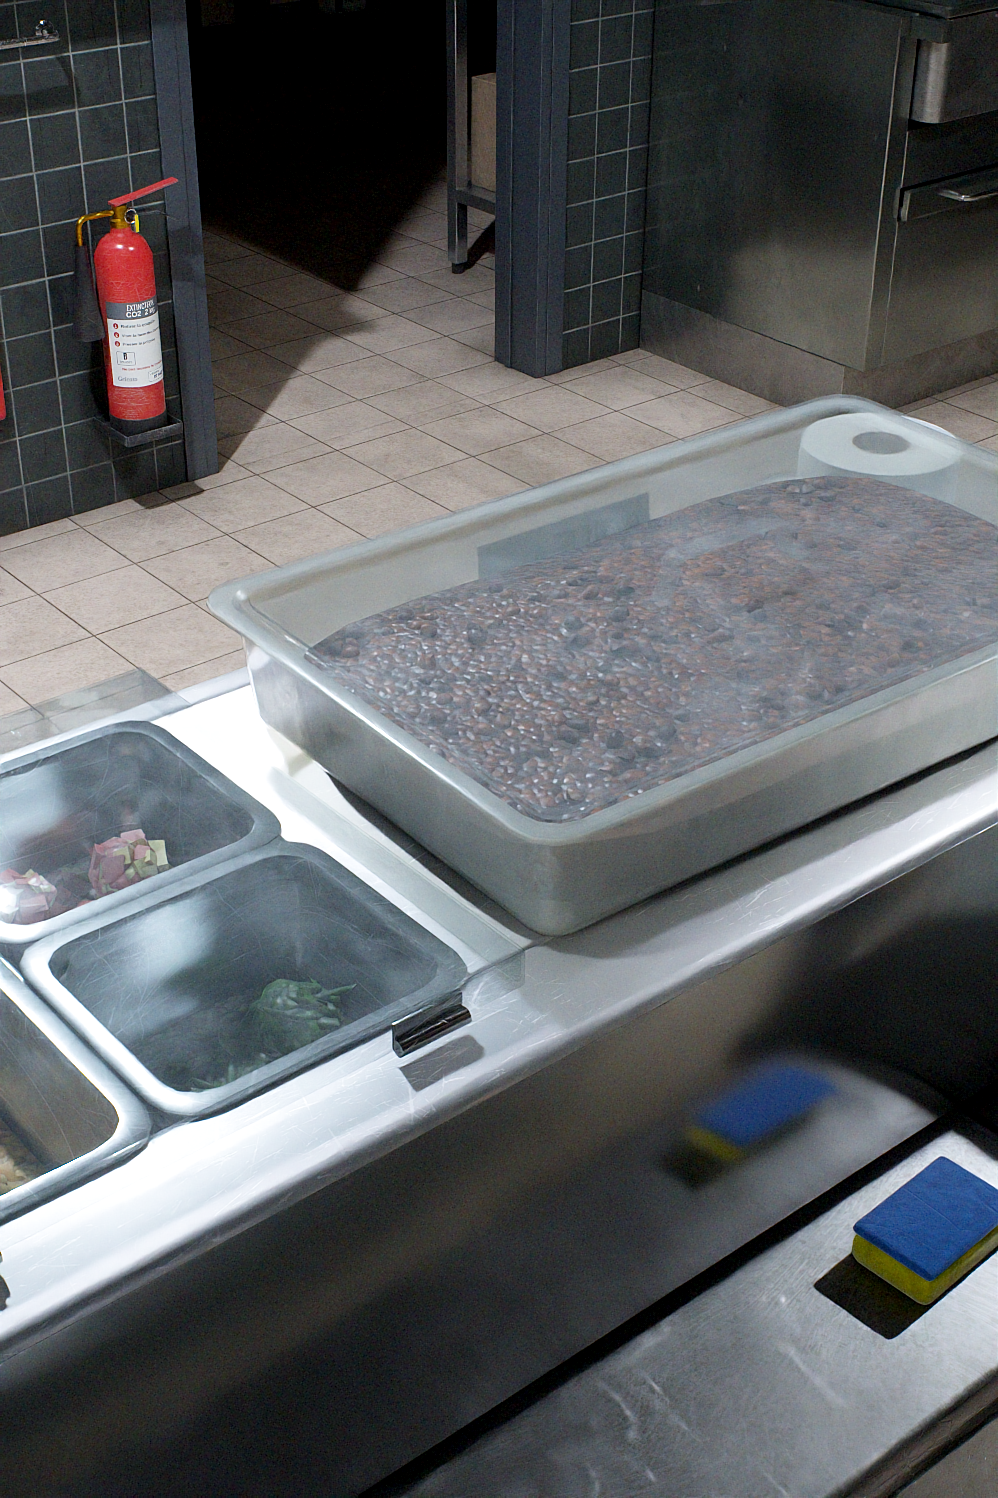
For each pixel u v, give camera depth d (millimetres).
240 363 4851
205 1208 839
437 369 4823
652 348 4912
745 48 4356
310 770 1134
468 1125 909
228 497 4184
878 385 4544
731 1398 1051
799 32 4224
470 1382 999
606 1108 975
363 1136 877
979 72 4144
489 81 5146
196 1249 826
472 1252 953
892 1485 1038
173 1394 854
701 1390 1056
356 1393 940
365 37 7926
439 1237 930
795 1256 1138
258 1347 878
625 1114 988
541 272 4642
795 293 4480
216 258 5541
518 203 4607
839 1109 1126
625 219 4748
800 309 4484
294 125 6766
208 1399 871
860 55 4118
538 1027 941
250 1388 886
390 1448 978
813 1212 1167
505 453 4389
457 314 5158
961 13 4021
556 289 4690
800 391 4568
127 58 3761
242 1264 847
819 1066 1091
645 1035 970
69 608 3754
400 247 5632
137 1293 812
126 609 3752
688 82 4522
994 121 4330
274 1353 887
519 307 4730
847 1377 1063
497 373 4802
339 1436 946
